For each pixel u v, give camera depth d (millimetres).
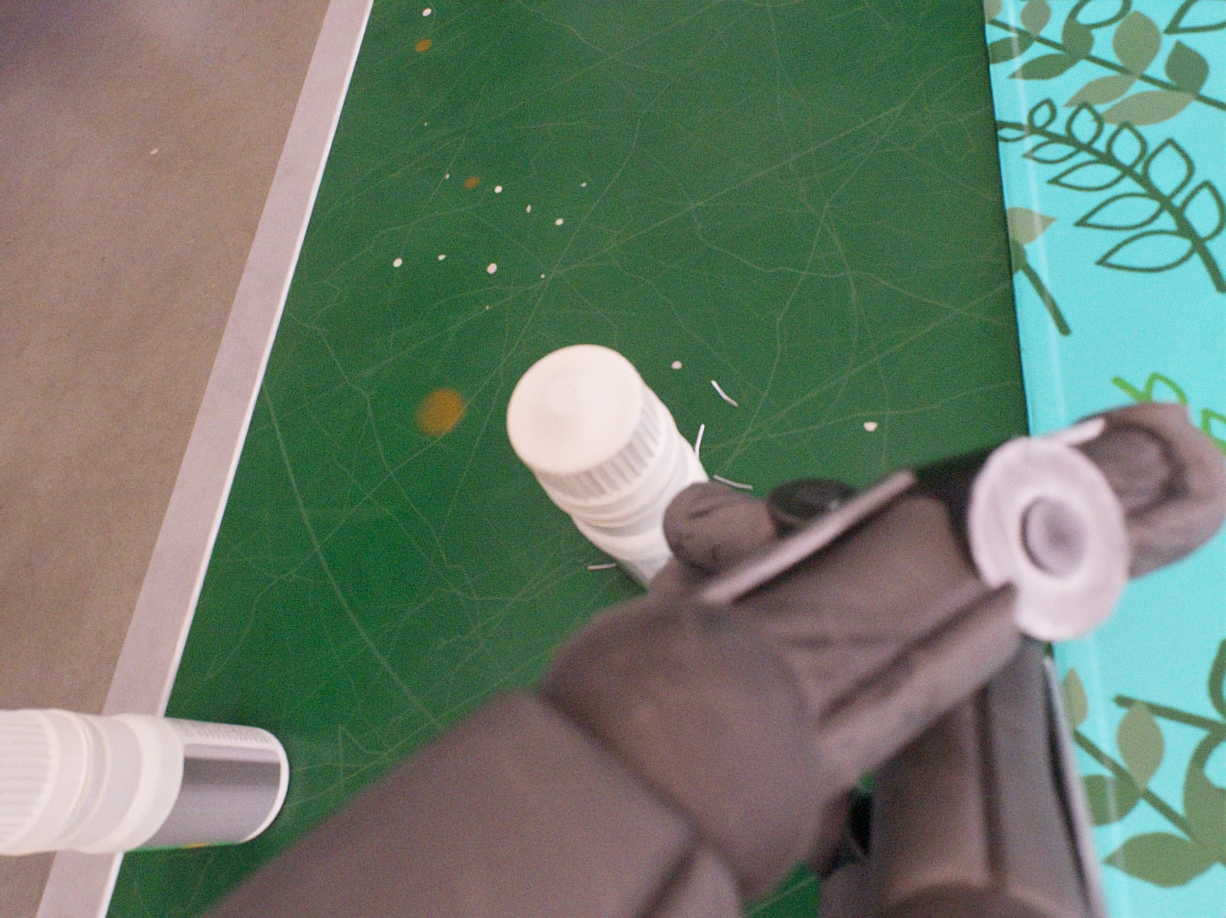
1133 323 161
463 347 216
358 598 195
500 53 259
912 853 51
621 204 218
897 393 173
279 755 181
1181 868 126
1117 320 163
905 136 198
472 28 269
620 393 111
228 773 164
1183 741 132
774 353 186
